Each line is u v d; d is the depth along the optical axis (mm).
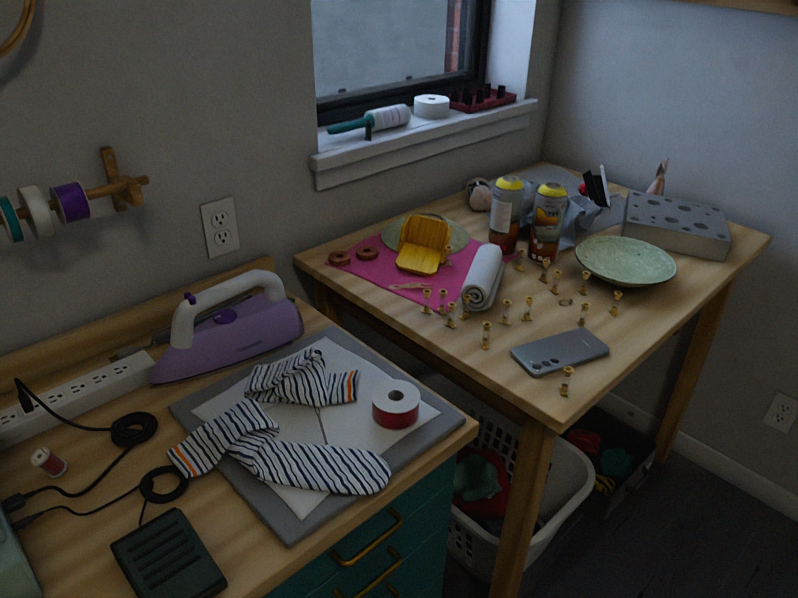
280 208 1226
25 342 966
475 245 1317
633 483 1686
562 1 1597
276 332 1047
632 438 1802
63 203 817
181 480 803
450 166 1555
